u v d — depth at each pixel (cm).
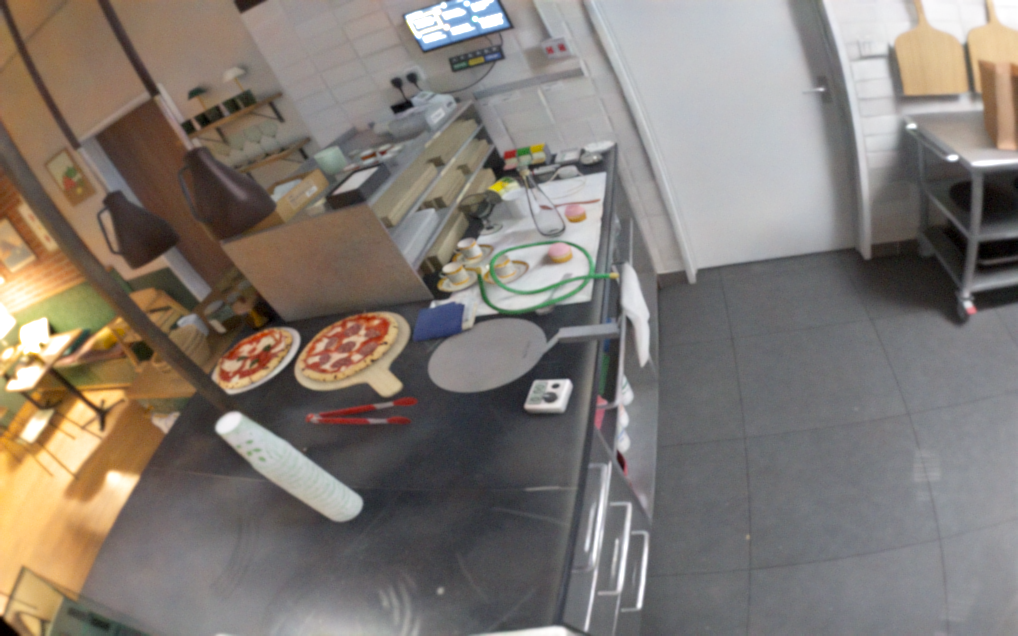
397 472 103.9
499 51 190.5
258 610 79.7
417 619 73.1
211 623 77.7
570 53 189.1
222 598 83.4
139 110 239.5
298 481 86.8
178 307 324.9
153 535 103.5
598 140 221.2
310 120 228.7
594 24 180.9
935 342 184.5
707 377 215.1
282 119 228.4
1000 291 189.3
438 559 83.3
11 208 295.4
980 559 105.7
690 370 221.4
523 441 101.9
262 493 108.2
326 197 136.4
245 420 80.5
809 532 143.0
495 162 234.2
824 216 240.6
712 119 215.3
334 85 214.1
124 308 82.4
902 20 150.6
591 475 106.6
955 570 107.4
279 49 201.2
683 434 195.2
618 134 217.7
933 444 149.4
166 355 90.1
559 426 102.5
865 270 234.5
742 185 237.0
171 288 332.0
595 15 177.8
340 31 193.6
